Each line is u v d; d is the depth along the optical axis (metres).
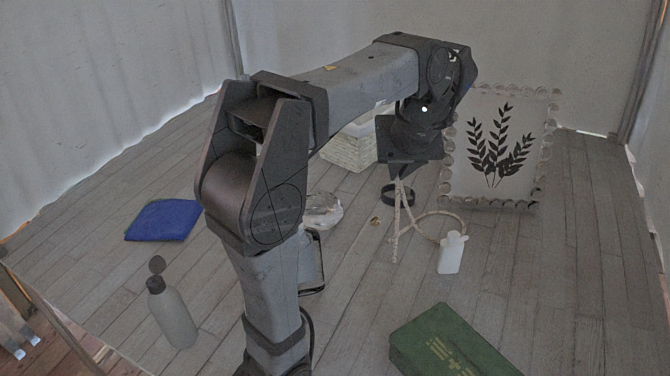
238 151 0.342
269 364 0.424
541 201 0.895
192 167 1.088
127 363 1.379
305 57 1.476
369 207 0.912
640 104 1.004
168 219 0.880
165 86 1.305
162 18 1.204
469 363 0.516
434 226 0.848
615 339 0.577
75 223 0.905
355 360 0.602
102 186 1.035
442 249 0.700
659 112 0.838
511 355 0.585
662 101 0.823
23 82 0.841
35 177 0.927
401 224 0.859
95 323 0.663
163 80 1.290
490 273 0.730
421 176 1.002
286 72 1.539
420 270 0.749
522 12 1.059
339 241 0.826
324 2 1.312
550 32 1.044
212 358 0.611
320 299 0.706
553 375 0.545
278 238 0.329
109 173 1.088
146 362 0.601
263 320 0.402
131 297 0.716
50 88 0.908
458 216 0.857
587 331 0.600
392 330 0.644
